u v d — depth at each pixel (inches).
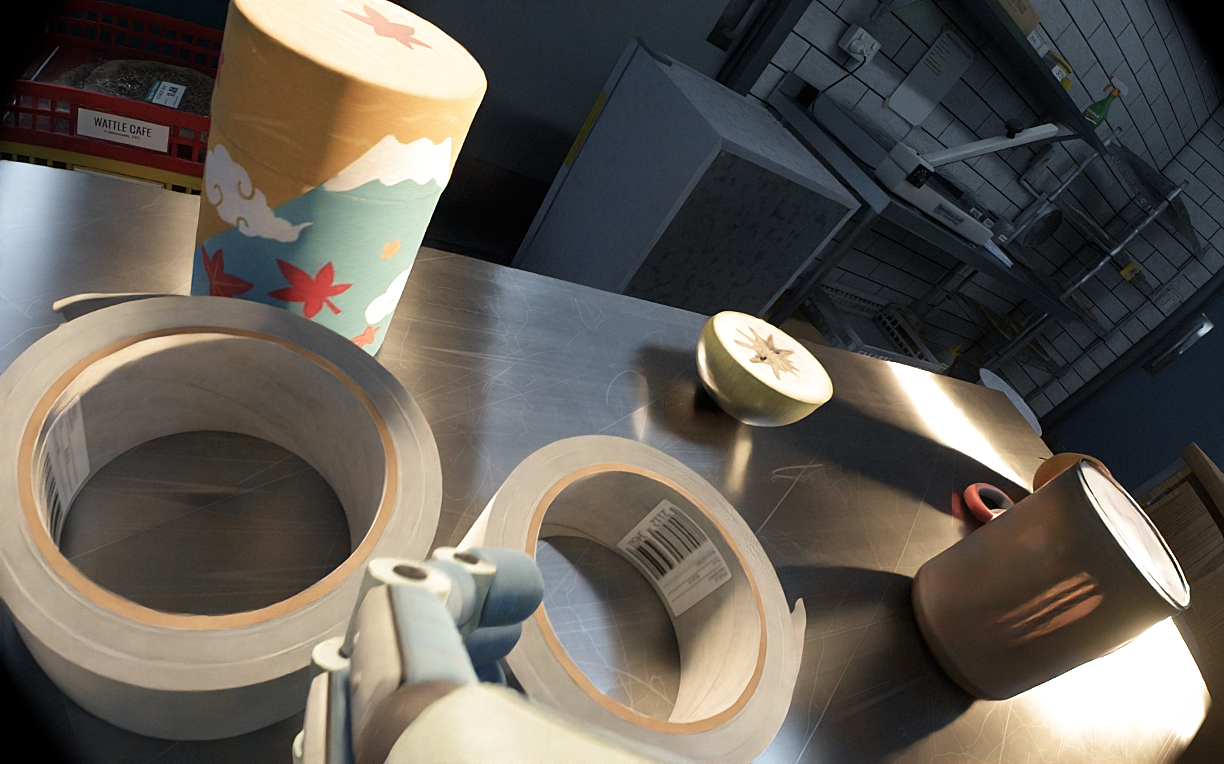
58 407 4.76
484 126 63.62
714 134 41.89
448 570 3.39
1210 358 98.08
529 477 7.03
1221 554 34.68
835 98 71.00
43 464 4.61
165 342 5.74
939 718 10.39
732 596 7.95
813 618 10.52
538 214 62.45
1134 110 88.59
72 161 34.49
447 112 6.25
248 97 5.57
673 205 44.98
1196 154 99.01
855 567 12.22
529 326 11.99
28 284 6.84
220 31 44.38
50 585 3.78
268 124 5.67
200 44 48.69
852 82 69.82
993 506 18.32
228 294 7.12
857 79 69.79
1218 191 95.47
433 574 3.18
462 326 10.93
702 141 42.85
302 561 6.69
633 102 50.19
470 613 3.43
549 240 60.07
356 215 6.58
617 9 58.11
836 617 10.86
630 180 49.64
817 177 50.17
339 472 7.25
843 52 66.18
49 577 3.81
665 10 59.59
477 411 9.71
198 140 37.02
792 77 66.12
